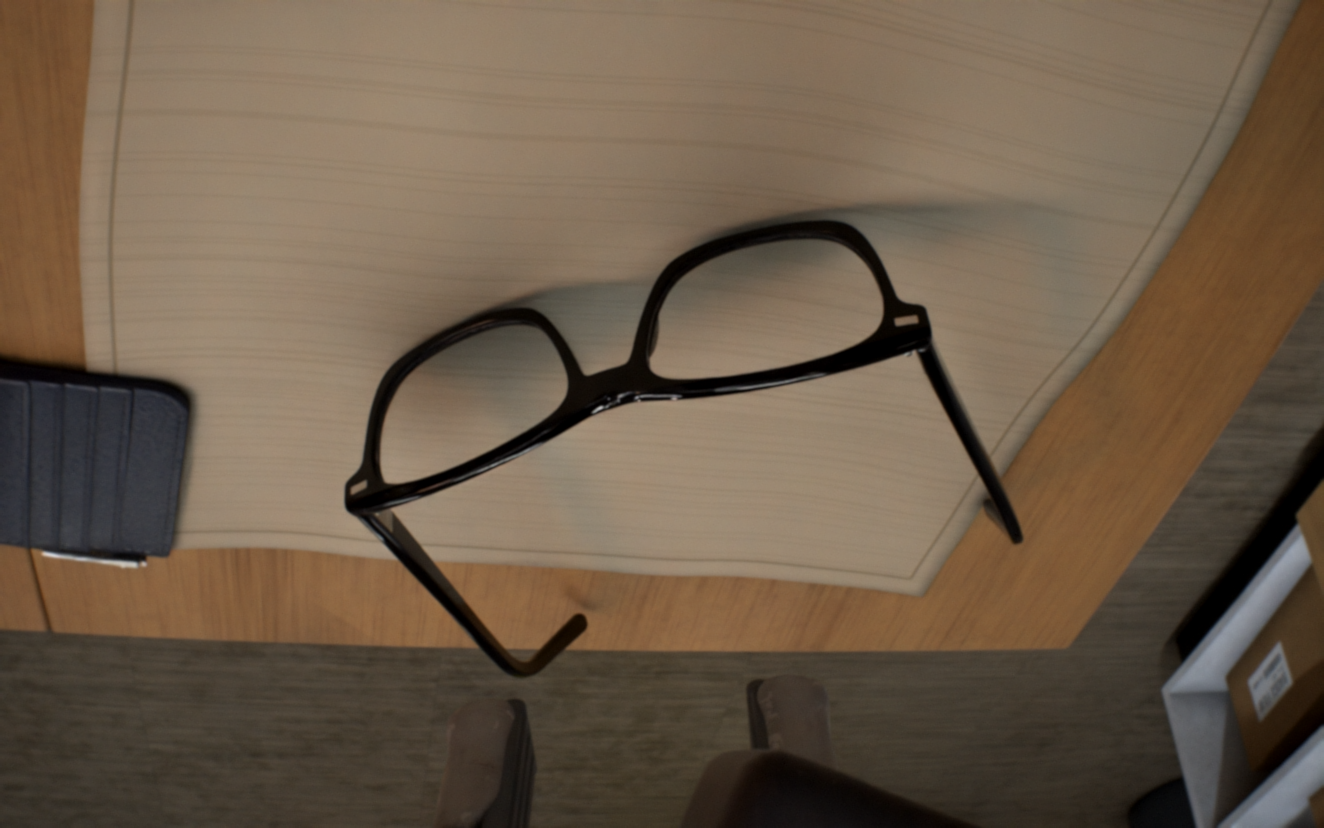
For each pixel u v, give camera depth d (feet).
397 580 1.596
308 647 7.455
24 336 1.262
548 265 1.254
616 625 1.700
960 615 1.754
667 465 1.472
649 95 1.119
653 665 7.854
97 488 1.407
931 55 1.111
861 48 1.102
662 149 1.166
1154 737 9.204
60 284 1.220
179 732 8.054
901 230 1.256
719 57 1.100
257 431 1.384
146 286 1.227
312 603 1.617
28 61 1.042
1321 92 1.171
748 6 1.067
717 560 1.607
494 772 0.825
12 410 1.298
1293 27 1.116
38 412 1.306
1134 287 1.334
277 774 8.511
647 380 1.173
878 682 8.224
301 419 1.375
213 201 1.163
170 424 1.344
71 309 1.243
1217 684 7.923
